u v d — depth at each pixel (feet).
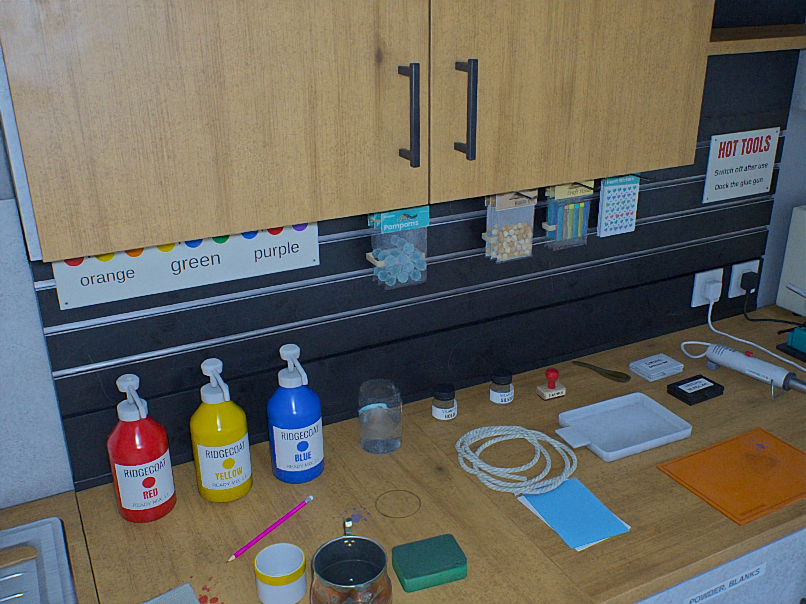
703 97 5.486
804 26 5.422
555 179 3.851
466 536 3.989
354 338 4.846
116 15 2.738
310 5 3.029
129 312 4.152
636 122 3.962
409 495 4.302
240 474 4.226
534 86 3.615
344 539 3.301
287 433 4.262
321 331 4.722
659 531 4.011
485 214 5.007
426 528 4.048
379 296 4.826
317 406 4.313
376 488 4.363
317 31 3.076
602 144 3.910
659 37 3.848
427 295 4.984
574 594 3.614
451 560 3.676
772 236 6.379
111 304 4.095
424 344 5.106
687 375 5.528
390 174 3.431
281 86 3.084
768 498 4.229
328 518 4.129
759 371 5.280
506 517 4.123
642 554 3.855
